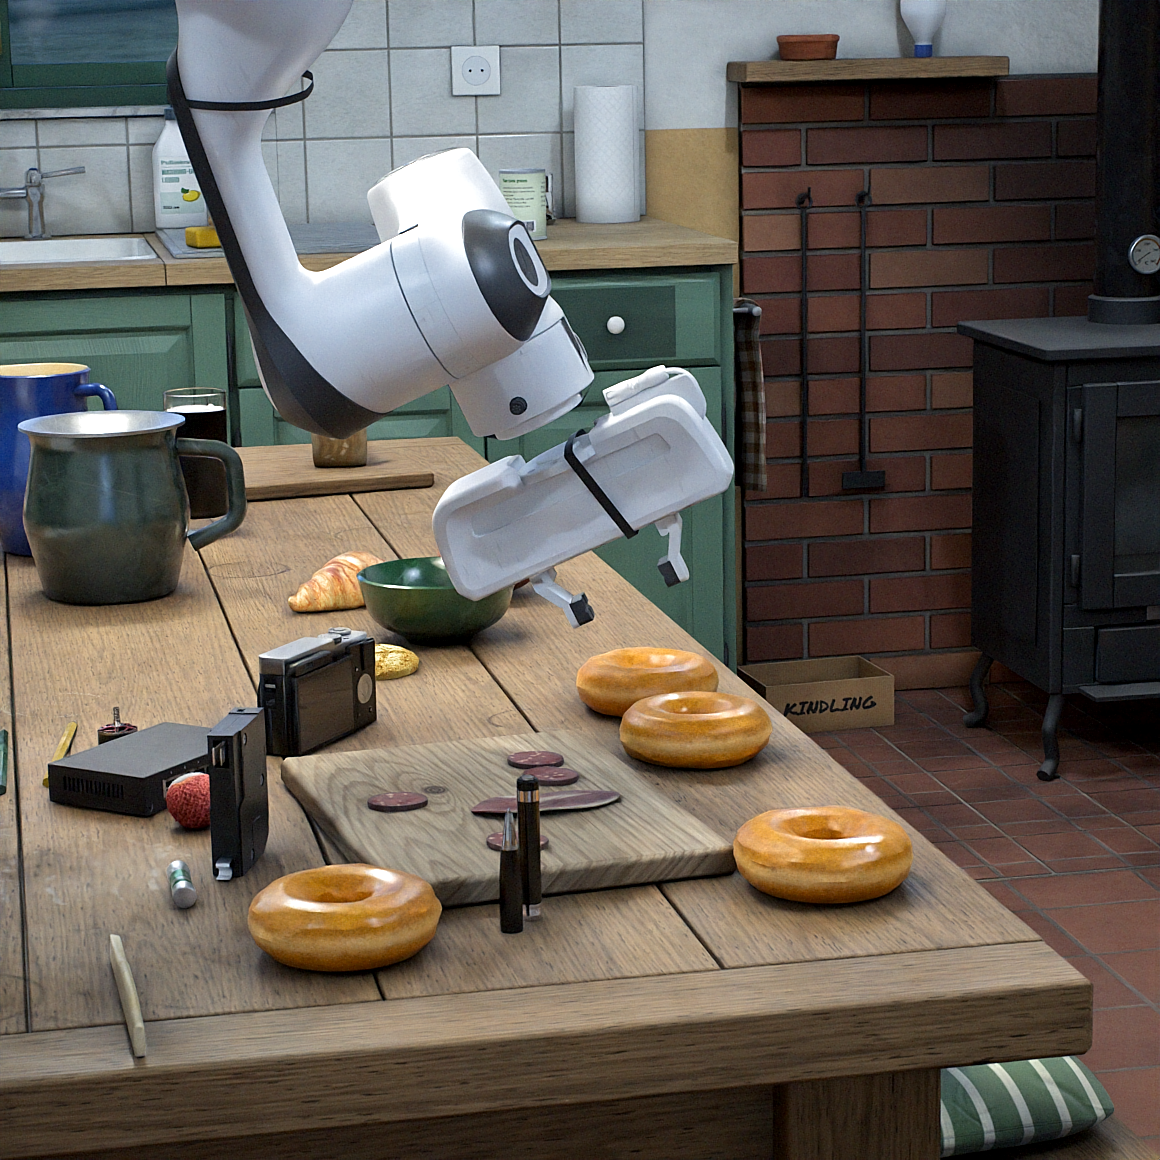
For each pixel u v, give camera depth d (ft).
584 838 5.417
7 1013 4.696
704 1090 4.646
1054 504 14.754
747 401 15.218
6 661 7.289
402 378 5.615
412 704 6.747
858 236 16.479
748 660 16.862
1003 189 16.610
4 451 8.592
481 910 5.186
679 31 16.123
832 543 16.830
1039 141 16.593
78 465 7.843
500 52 15.906
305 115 15.749
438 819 5.564
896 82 16.368
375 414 5.695
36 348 13.729
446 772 5.909
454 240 5.545
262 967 4.895
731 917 5.114
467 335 5.563
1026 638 15.196
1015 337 14.974
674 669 6.538
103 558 7.884
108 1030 4.605
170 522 7.957
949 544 16.986
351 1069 4.502
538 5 15.898
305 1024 4.614
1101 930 12.679
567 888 5.253
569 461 5.955
